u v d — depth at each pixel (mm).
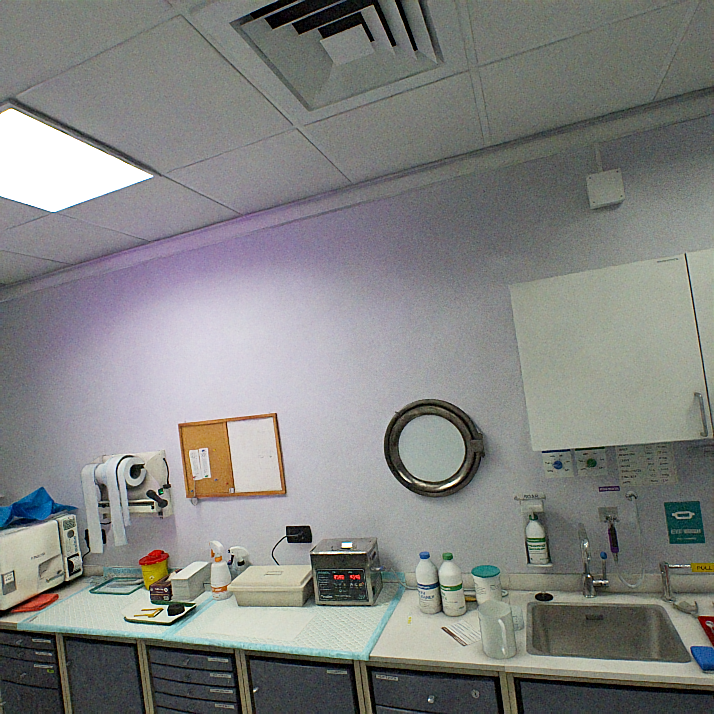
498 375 1998
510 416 1982
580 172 1883
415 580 2109
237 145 1731
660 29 1361
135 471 2560
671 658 1536
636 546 1823
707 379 1489
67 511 2793
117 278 2716
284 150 1800
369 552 2015
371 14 1174
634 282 1559
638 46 1430
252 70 1310
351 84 1454
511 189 1974
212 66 1286
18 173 1673
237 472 2434
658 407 1537
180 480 2570
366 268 2196
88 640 2127
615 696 1385
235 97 1437
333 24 1402
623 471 1835
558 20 1276
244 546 2433
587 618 1759
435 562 2094
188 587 2268
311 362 2295
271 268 2368
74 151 1585
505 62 1434
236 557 2359
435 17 1198
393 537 2160
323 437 2276
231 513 2459
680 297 1514
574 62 1474
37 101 1325
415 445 2106
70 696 2162
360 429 2211
